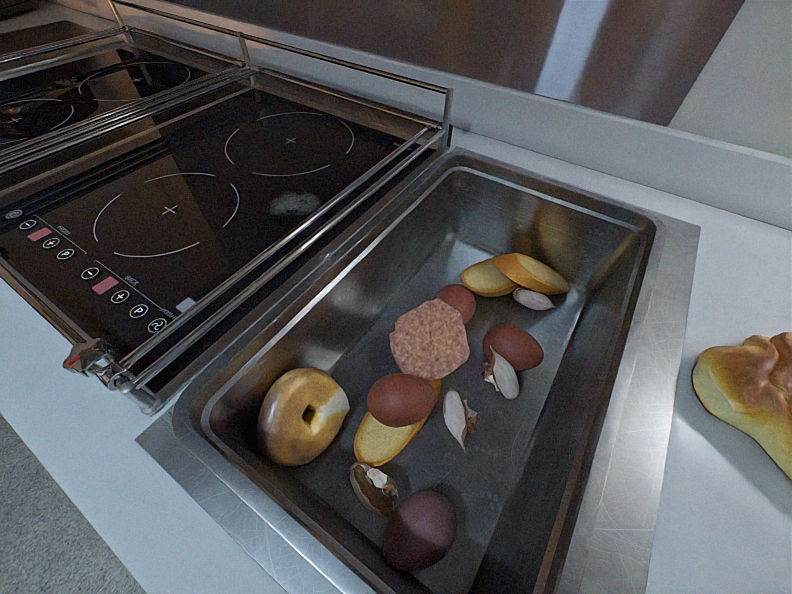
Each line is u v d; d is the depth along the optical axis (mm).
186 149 563
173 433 285
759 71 396
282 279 390
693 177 482
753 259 427
